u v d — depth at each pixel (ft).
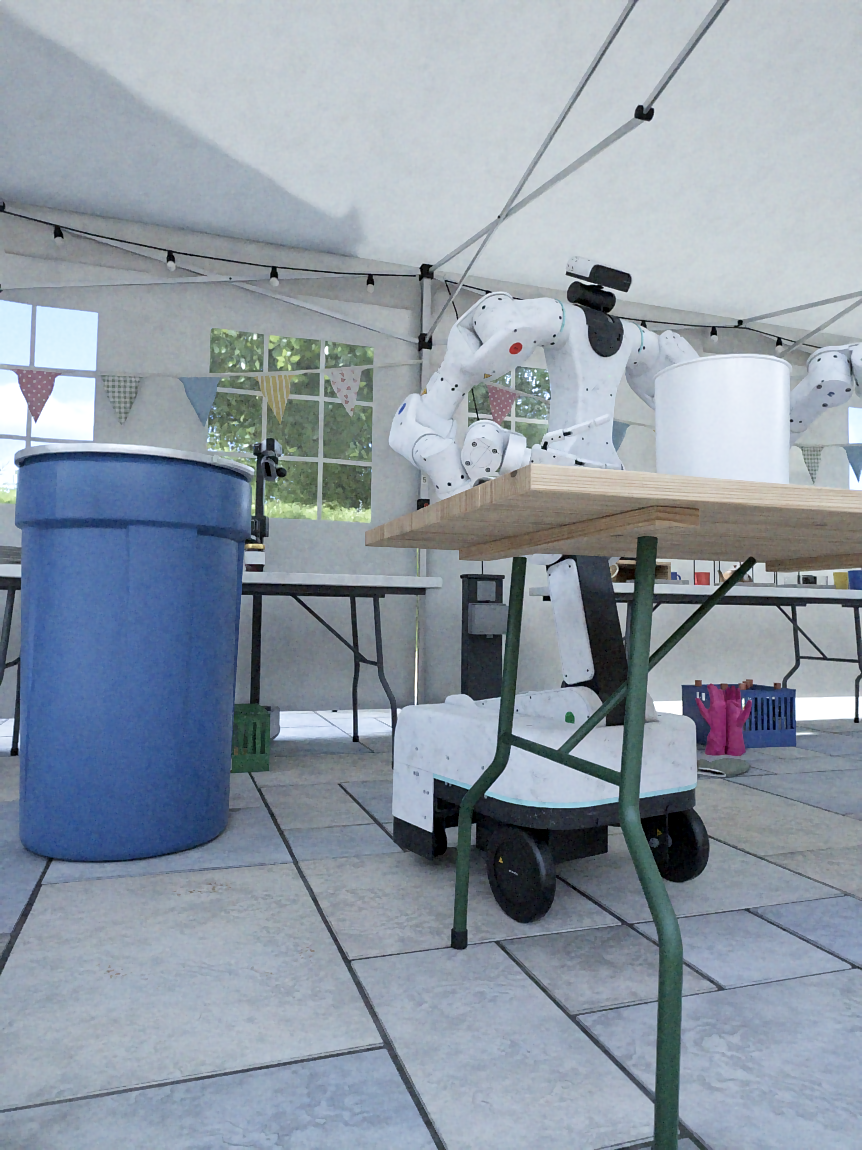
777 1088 3.291
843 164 12.250
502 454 5.034
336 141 10.957
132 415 12.075
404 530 3.926
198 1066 3.400
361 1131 2.984
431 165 11.461
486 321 5.431
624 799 3.169
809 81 10.919
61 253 11.874
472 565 13.788
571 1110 3.127
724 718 11.411
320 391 13.021
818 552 4.725
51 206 11.819
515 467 4.802
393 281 13.539
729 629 15.441
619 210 12.595
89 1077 3.308
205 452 12.452
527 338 5.384
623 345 5.821
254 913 5.142
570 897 5.509
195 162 11.102
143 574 6.189
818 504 2.934
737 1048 3.592
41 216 11.676
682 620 15.104
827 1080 3.353
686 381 4.353
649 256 13.686
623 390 14.942
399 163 11.383
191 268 12.333
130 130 10.545
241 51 9.695
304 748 11.483
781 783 9.467
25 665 6.366
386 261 13.498
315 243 12.915
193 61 9.753
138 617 6.168
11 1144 2.885
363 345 13.332
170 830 6.282
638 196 12.360
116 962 4.394
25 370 11.422
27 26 9.212
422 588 10.309
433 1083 3.295
